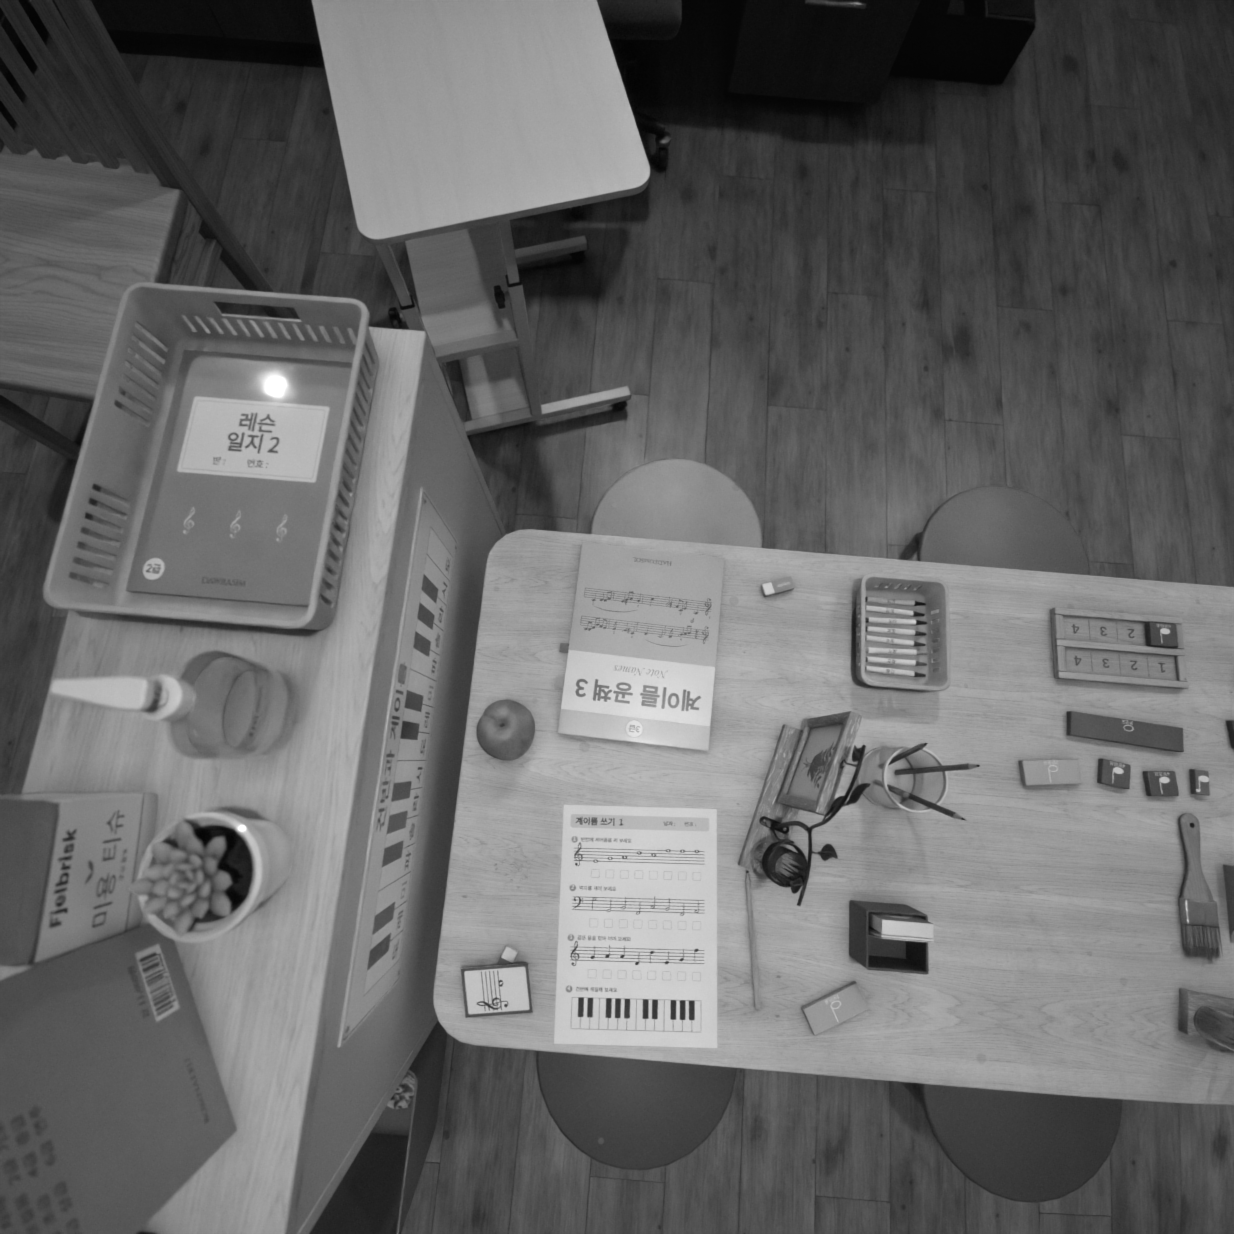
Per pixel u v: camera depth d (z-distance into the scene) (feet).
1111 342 5.775
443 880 3.524
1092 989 2.995
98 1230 1.377
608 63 3.221
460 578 3.347
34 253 4.146
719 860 3.099
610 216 5.998
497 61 3.217
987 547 4.230
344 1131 2.272
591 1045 2.929
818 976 2.997
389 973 2.615
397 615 2.392
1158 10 6.590
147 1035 1.734
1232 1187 4.406
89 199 4.210
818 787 2.673
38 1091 1.400
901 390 5.656
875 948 3.015
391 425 2.342
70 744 2.100
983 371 5.702
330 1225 3.603
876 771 3.182
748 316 5.793
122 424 2.175
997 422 5.601
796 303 5.826
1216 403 5.659
